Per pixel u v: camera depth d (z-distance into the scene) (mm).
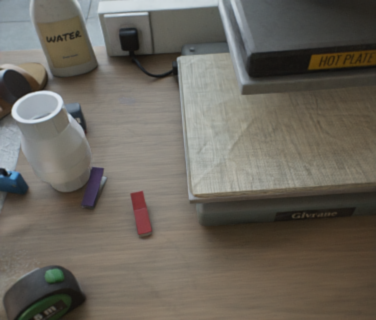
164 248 449
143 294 412
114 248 451
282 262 432
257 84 350
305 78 351
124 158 552
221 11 456
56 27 621
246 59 343
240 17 373
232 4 402
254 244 448
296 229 461
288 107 503
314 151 447
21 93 607
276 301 402
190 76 559
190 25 695
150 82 677
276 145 456
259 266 429
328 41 333
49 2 593
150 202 495
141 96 651
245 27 358
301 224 465
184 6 671
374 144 451
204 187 415
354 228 459
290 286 413
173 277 424
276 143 458
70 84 681
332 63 343
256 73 346
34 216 488
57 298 361
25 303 346
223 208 440
